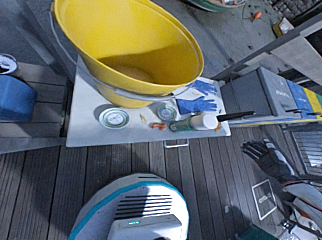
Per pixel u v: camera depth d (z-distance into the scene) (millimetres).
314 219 283
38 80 515
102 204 496
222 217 1051
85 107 338
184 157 1044
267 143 478
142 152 885
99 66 150
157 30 276
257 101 590
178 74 324
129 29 270
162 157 948
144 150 897
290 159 2027
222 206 1084
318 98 1066
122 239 359
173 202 635
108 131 348
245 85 647
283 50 513
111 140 345
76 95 336
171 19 251
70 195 639
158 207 593
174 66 333
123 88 205
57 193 618
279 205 1500
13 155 585
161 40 297
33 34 343
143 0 222
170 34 277
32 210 564
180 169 992
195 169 1062
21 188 567
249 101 625
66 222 604
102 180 724
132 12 237
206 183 1076
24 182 577
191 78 243
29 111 452
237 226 1099
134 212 538
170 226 436
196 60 266
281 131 2186
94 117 341
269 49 520
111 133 350
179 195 663
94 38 243
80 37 204
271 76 617
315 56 568
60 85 553
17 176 572
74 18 177
